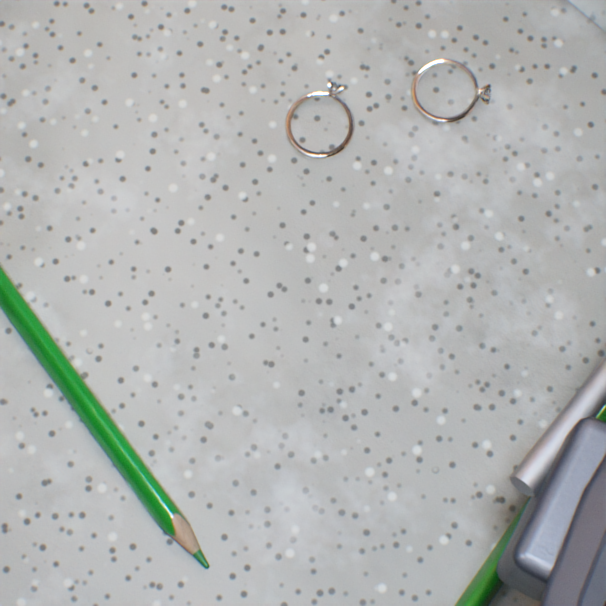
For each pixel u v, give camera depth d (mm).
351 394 479
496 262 491
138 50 507
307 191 496
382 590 465
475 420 478
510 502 472
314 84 505
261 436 476
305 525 469
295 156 499
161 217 493
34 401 477
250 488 472
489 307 487
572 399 301
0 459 473
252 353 482
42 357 475
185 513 470
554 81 507
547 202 496
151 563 466
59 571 465
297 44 508
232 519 469
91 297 486
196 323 484
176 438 475
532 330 485
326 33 509
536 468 294
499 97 505
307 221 493
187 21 510
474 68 507
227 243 491
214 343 483
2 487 471
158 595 463
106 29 509
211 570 465
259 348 483
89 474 472
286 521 469
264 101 503
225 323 485
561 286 489
